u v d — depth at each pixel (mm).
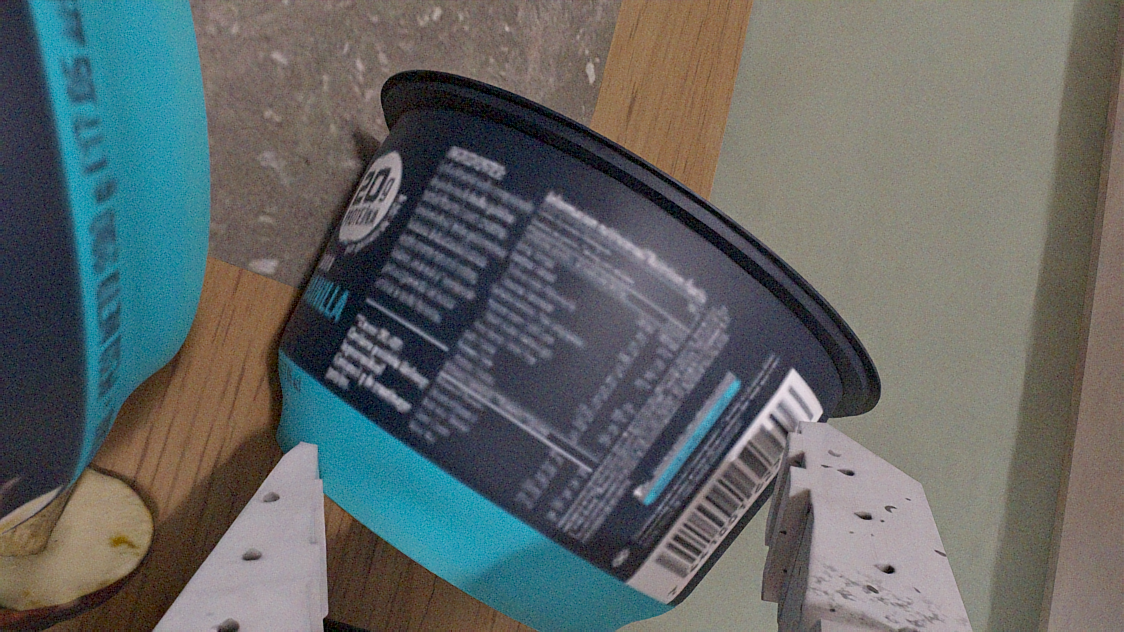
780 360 116
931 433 223
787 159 275
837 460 106
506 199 111
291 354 124
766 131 283
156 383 142
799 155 273
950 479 217
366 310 116
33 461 55
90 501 123
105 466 136
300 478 93
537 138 112
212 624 70
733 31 286
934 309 232
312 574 78
